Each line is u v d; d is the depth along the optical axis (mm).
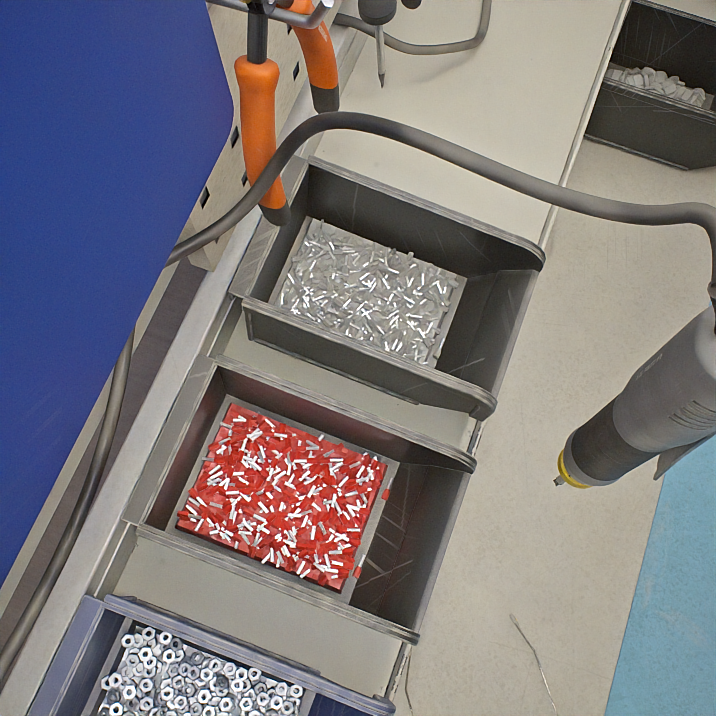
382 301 500
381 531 467
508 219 550
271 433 467
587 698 737
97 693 434
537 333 852
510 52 589
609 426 350
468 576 772
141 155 251
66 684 373
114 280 262
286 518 457
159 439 409
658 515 788
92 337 261
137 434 441
